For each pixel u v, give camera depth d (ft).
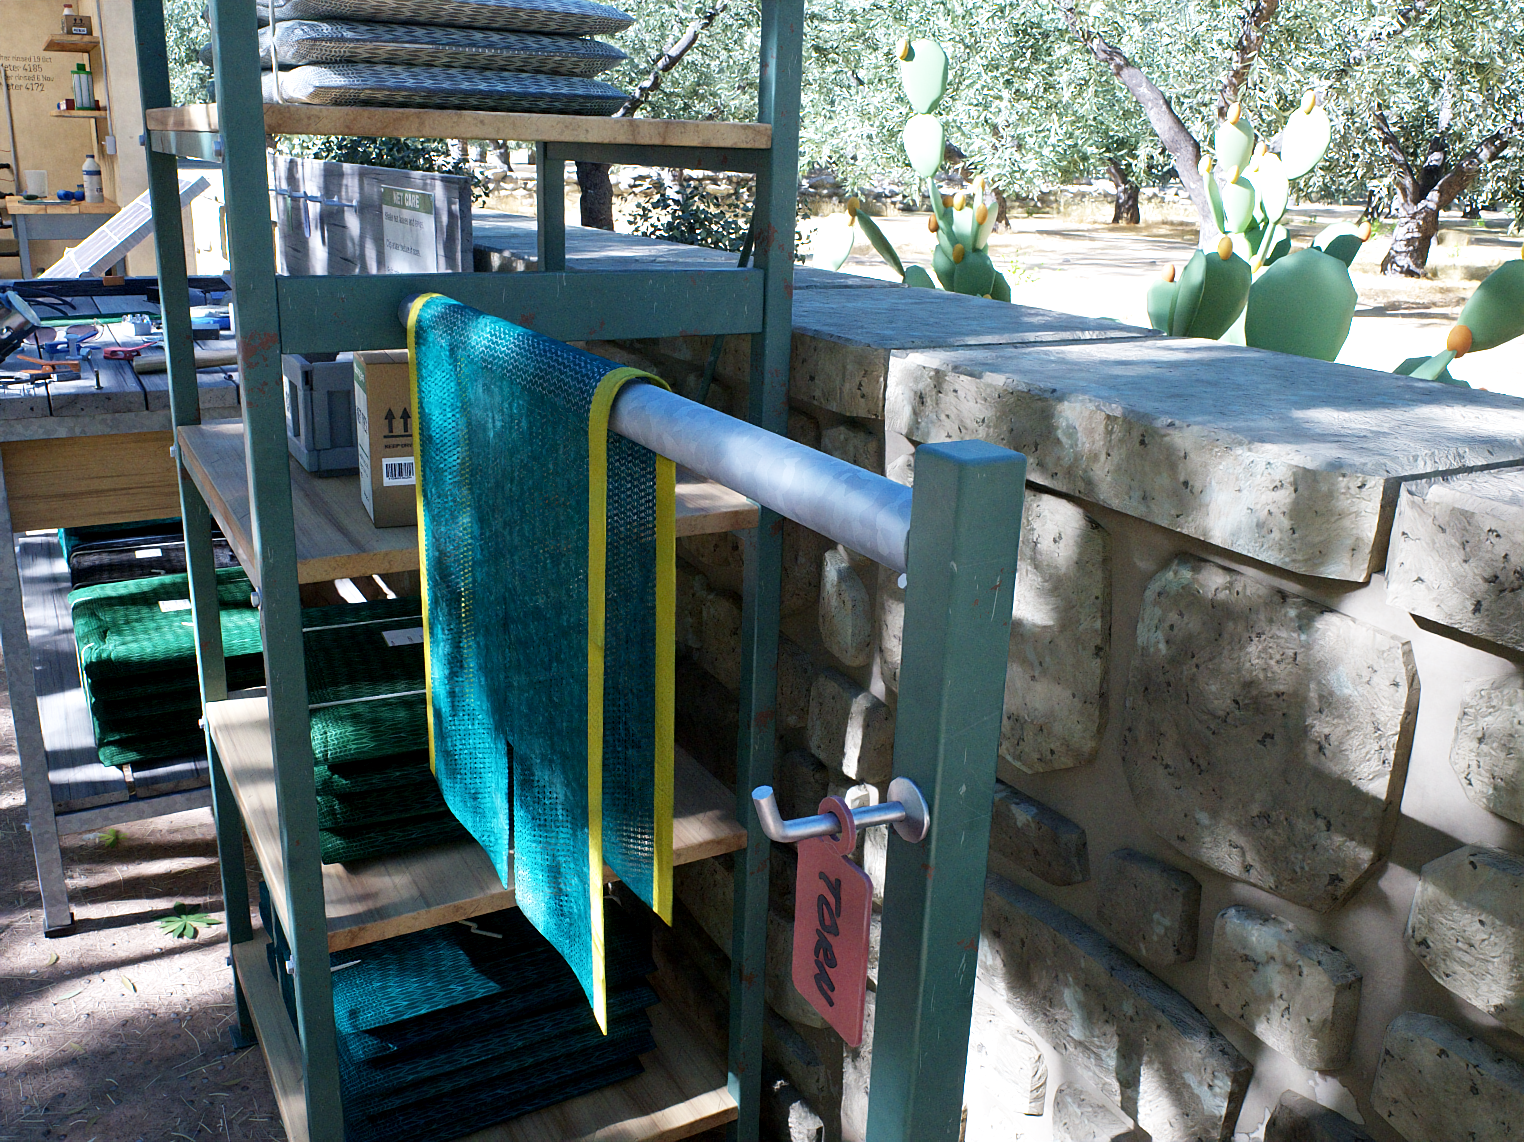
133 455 6.404
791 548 4.526
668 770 2.589
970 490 1.484
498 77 3.881
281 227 10.991
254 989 5.537
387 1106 4.502
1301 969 2.819
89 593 7.746
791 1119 5.070
